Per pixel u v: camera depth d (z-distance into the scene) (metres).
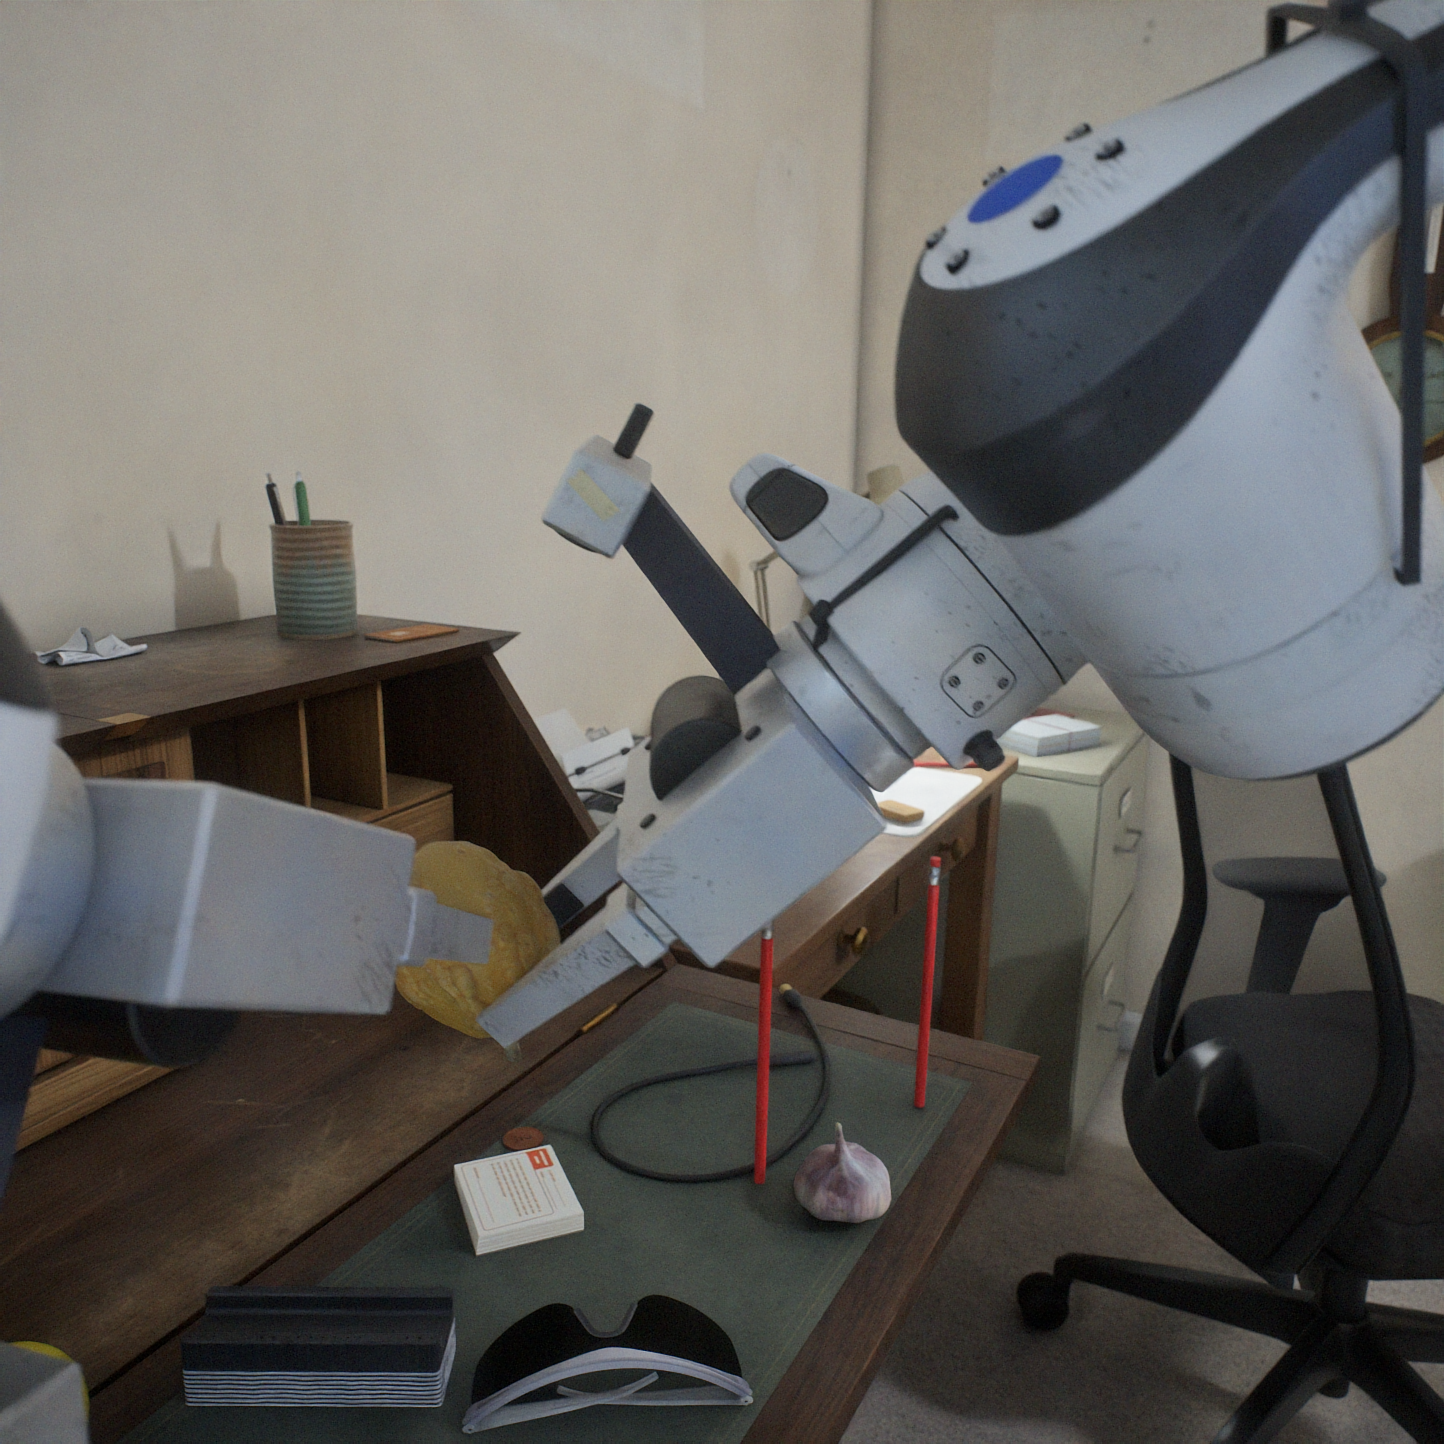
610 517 0.364
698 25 1.792
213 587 1.165
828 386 2.361
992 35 2.231
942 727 0.391
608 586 1.768
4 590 0.987
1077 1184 2.052
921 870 1.667
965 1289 1.798
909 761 0.415
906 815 1.573
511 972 0.424
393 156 1.298
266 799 0.271
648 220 1.741
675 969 1.099
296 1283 0.694
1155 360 0.248
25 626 1.006
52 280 0.990
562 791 1.115
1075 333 0.251
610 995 1.047
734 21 1.880
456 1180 0.778
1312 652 0.293
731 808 0.375
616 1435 0.594
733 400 2.030
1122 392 0.252
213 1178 0.788
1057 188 0.262
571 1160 0.813
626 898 0.395
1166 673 0.310
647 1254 0.723
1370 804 2.195
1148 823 2.390
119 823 0.261
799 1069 0.933
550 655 1.663
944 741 0.394
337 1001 0.292
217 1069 0.920
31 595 1.008
